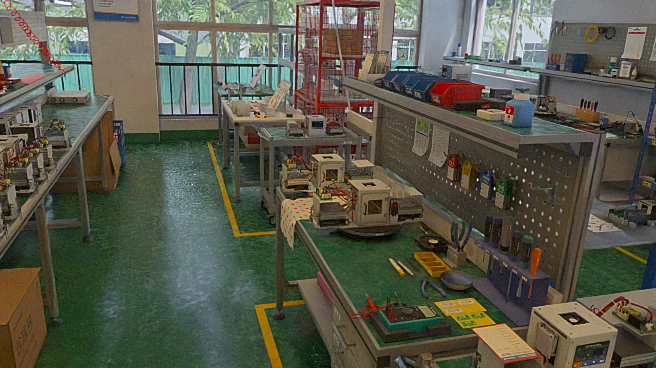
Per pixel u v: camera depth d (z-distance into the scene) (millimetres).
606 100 5337
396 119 2694
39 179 2698
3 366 2261
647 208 4471
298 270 3621
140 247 3892
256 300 3210
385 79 2299
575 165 1494
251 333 2868
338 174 2699
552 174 1588
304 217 2380
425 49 7854
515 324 1581
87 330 2839
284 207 2559
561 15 5892
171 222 4393
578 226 1498
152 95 6966
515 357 1219
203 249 3898
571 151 1442
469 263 1984
